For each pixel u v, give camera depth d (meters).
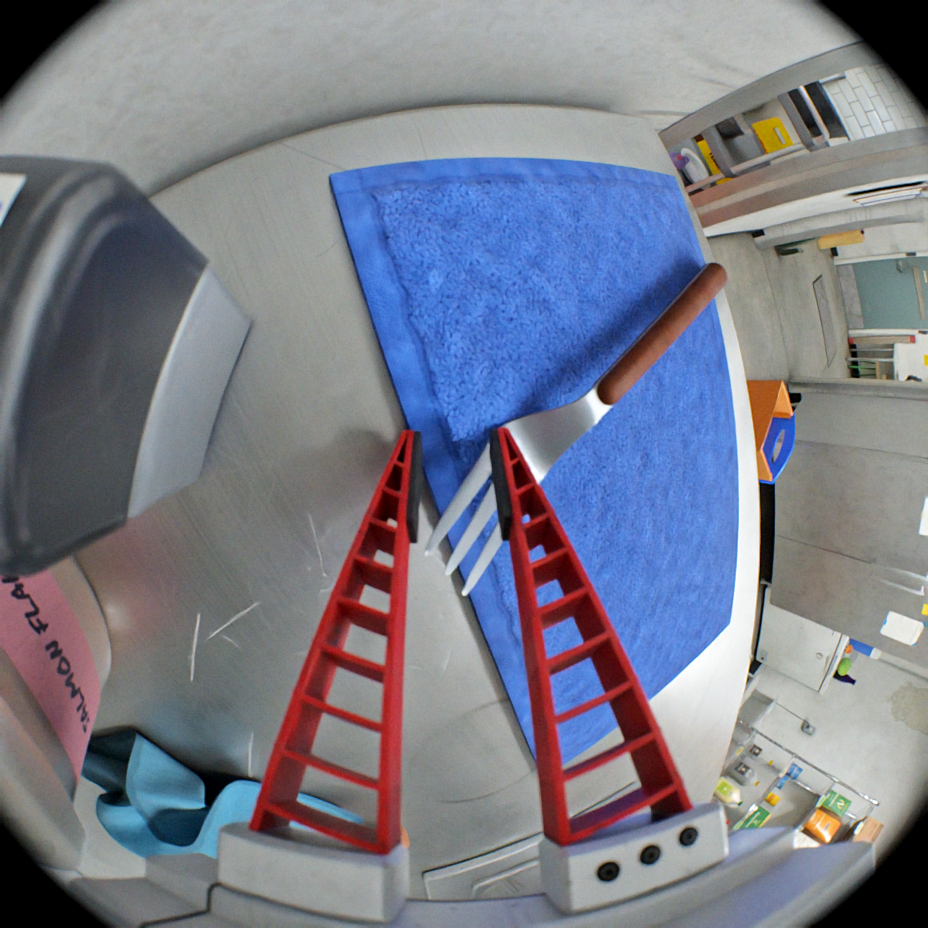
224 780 0.101
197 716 0.096
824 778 1.088
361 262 0.096
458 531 0.119
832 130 0.421
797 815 0.995
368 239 0.096
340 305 0.100
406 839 0.128
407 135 0.097
